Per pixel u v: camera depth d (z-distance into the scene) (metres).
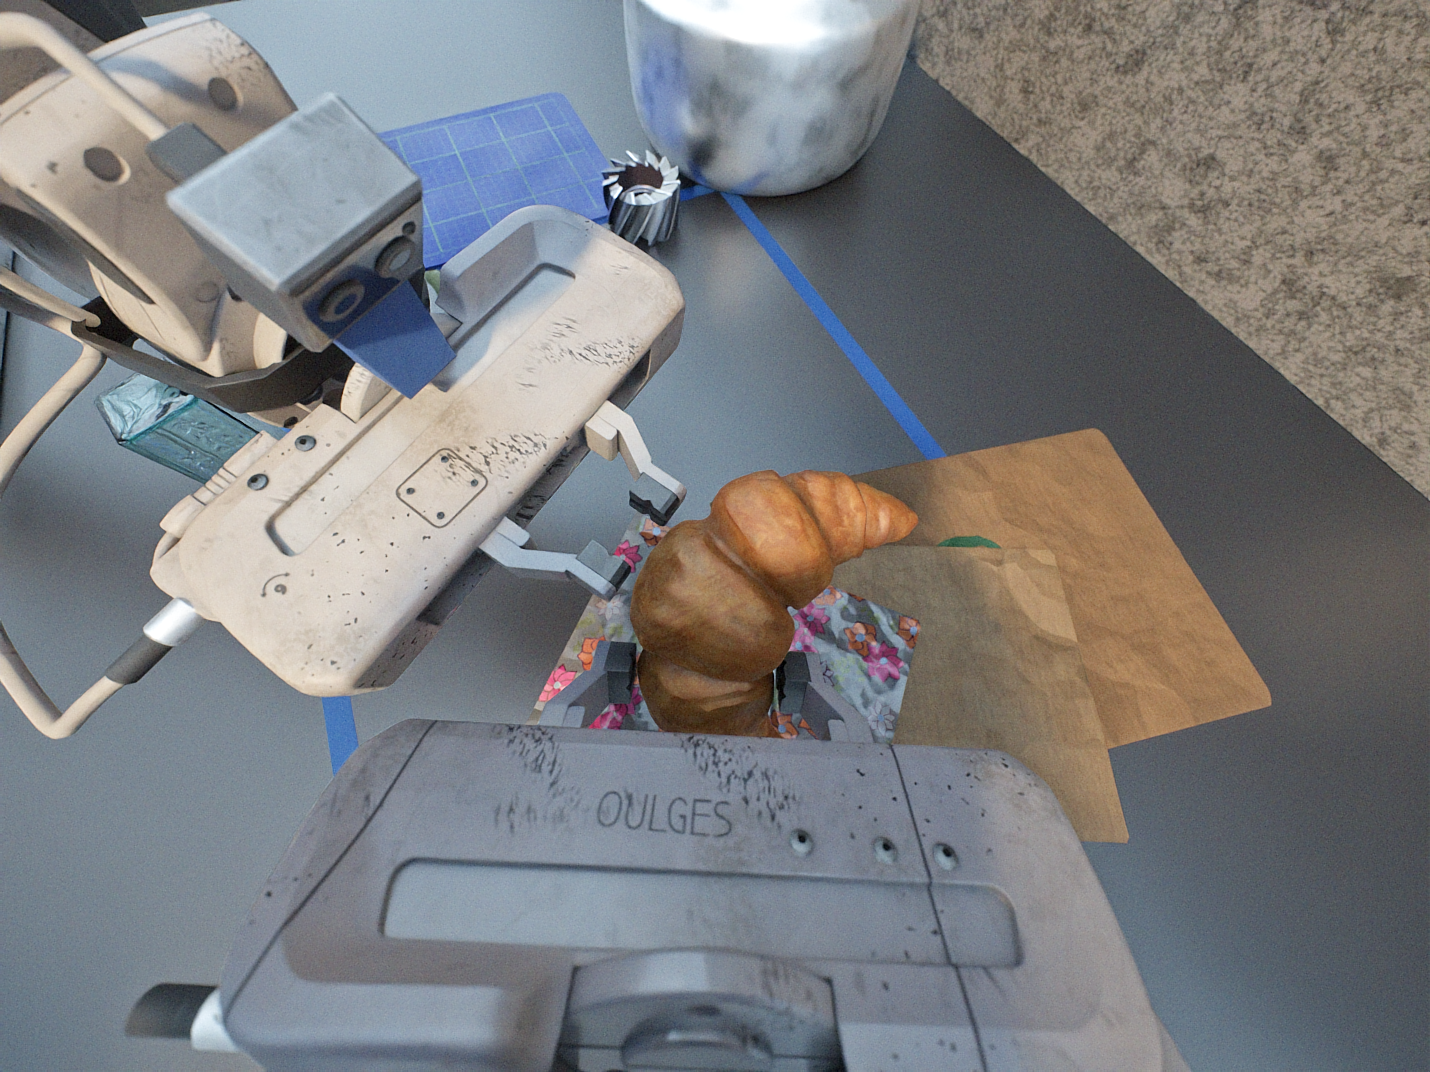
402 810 0.125
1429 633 0.325
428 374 0.166
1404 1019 0.246
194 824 0.271
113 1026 0.238
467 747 0.141
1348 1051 0.241
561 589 0.328
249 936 0.097
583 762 0.139
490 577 0.330
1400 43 0.304
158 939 0.251
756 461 0.370
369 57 0.583
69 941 0.250
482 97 0.554
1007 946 0.110
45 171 0.109
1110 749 0.294
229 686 0.300
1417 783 0.289
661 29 0.386
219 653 0.308
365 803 0.125
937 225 0.479
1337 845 0.276
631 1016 0.093
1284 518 0.357
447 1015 0.086
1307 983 0.251
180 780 0.280
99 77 0.100
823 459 0.371
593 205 0.478
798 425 0.383
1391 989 0.251
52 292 0.427
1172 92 0.404
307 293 0.108
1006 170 0.516
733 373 0.403
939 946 0.109
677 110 0.427
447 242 0.454
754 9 0.362
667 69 0.405
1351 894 0.267
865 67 0.395
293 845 0.114
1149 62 0.409
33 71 0.134
